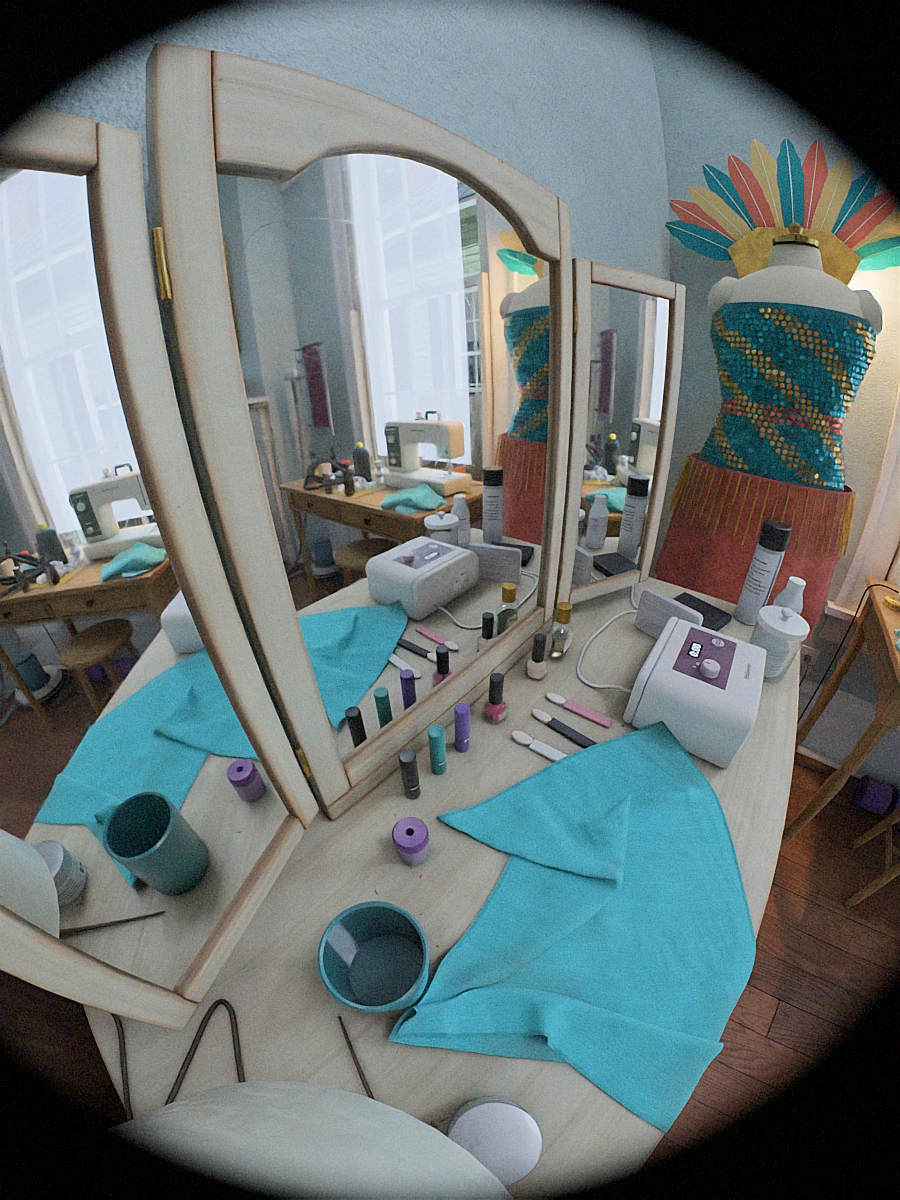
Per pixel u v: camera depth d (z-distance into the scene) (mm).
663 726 435
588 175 477
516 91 313
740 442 703
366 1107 113
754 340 582
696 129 585
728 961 217
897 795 722
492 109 306
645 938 257
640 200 640
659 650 472
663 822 353
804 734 1000
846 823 804
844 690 938
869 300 400
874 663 639
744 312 575
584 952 259
